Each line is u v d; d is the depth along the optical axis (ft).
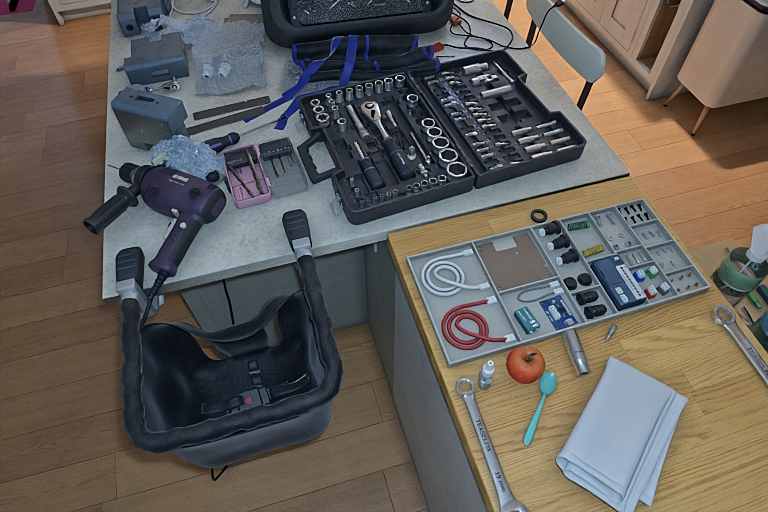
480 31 4.851
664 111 8.823
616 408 2.635
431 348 3.000
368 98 4.153
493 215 3.567
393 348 4.924
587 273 3.238
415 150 3.865
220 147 3.860
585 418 2.571
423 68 4.247
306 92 4.327
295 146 3.948
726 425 2.718
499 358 2.955
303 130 4.000
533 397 2.820
